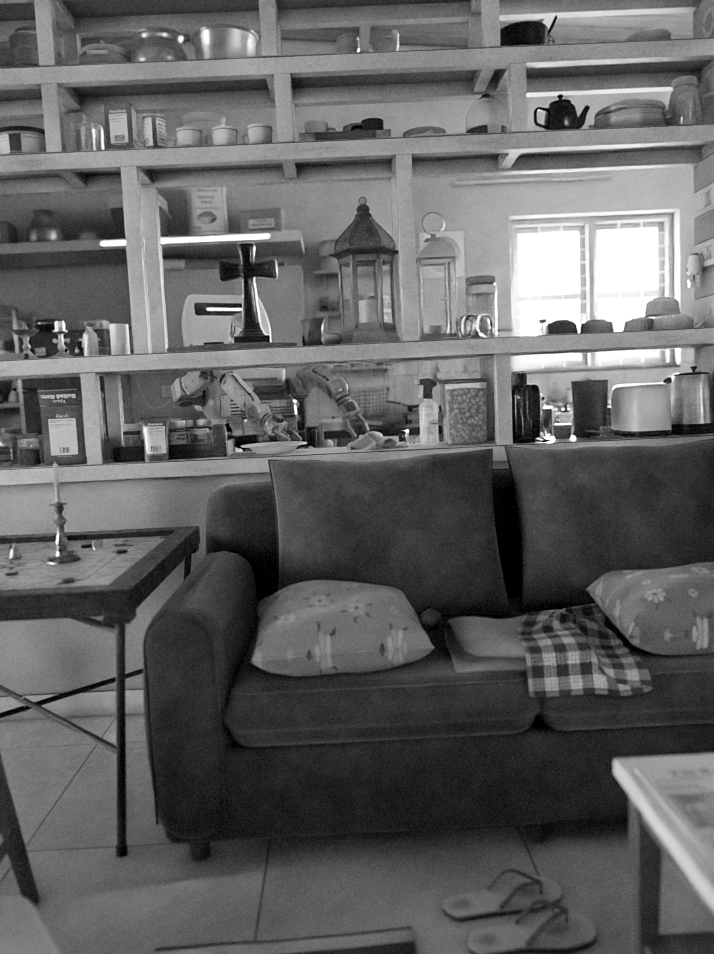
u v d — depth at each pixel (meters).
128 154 2.536
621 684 1.750
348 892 1.703
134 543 2.424
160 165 2.547
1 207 6.022
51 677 2.741
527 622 1.966
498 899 1.632
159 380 6.169
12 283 6.078
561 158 2.811
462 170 2.810
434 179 6.054
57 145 2.529
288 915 1.636
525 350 2.618
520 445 2.649
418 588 2.180
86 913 1.674
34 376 2.856
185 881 1.770
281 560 2.239
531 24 2.546
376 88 2.778
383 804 1.797
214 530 2.440
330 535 2.189
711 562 2.030
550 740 1.791
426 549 2.198
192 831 1.772
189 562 2.566
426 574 2.181
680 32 5.620
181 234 6.063
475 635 1.867
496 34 2.518
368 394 6.130
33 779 2.295
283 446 2.672
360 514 2.222
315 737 1.760
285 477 2.288
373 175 2.807
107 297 6.100
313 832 1.804
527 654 1.787
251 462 2.639
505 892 1.654
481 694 1.755
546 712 1.767
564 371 6.202
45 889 1.765
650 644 1.768
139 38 2.598
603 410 2.796
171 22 2.745
